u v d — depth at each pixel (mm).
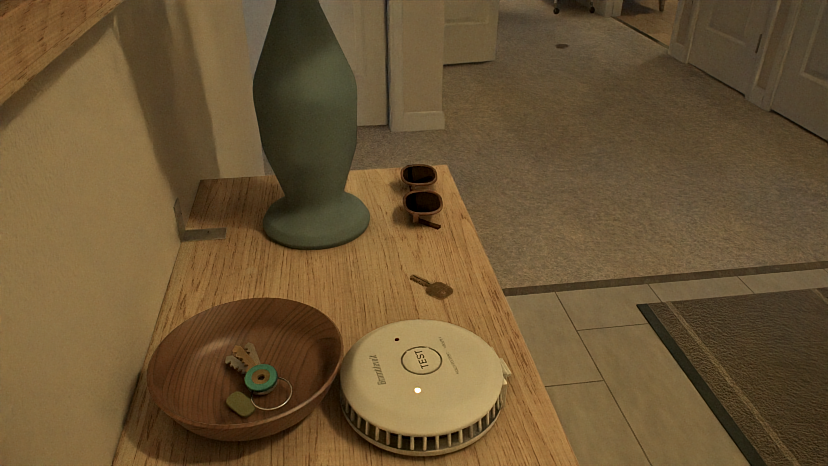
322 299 641
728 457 1462
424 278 672
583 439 1505
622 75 3877
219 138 1052
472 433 475
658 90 3642
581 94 3581
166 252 670
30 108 385
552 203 2494
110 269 500
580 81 3777
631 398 1617
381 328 547
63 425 397
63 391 401
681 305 1936
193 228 759
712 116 3295
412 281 668
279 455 478
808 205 2484
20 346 352
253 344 550
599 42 4521
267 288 657
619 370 1703
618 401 1608
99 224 484
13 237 353
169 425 502
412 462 472
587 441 1500
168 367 513
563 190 2588
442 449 477
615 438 1508
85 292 447
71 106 447
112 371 488
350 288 657
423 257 707
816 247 2225
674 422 1550
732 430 1522
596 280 2054
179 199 744
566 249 2211
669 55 4246
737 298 1966
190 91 850
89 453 434
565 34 4709
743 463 1448
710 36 3819
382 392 480
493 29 3971
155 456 477
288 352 556
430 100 3068
